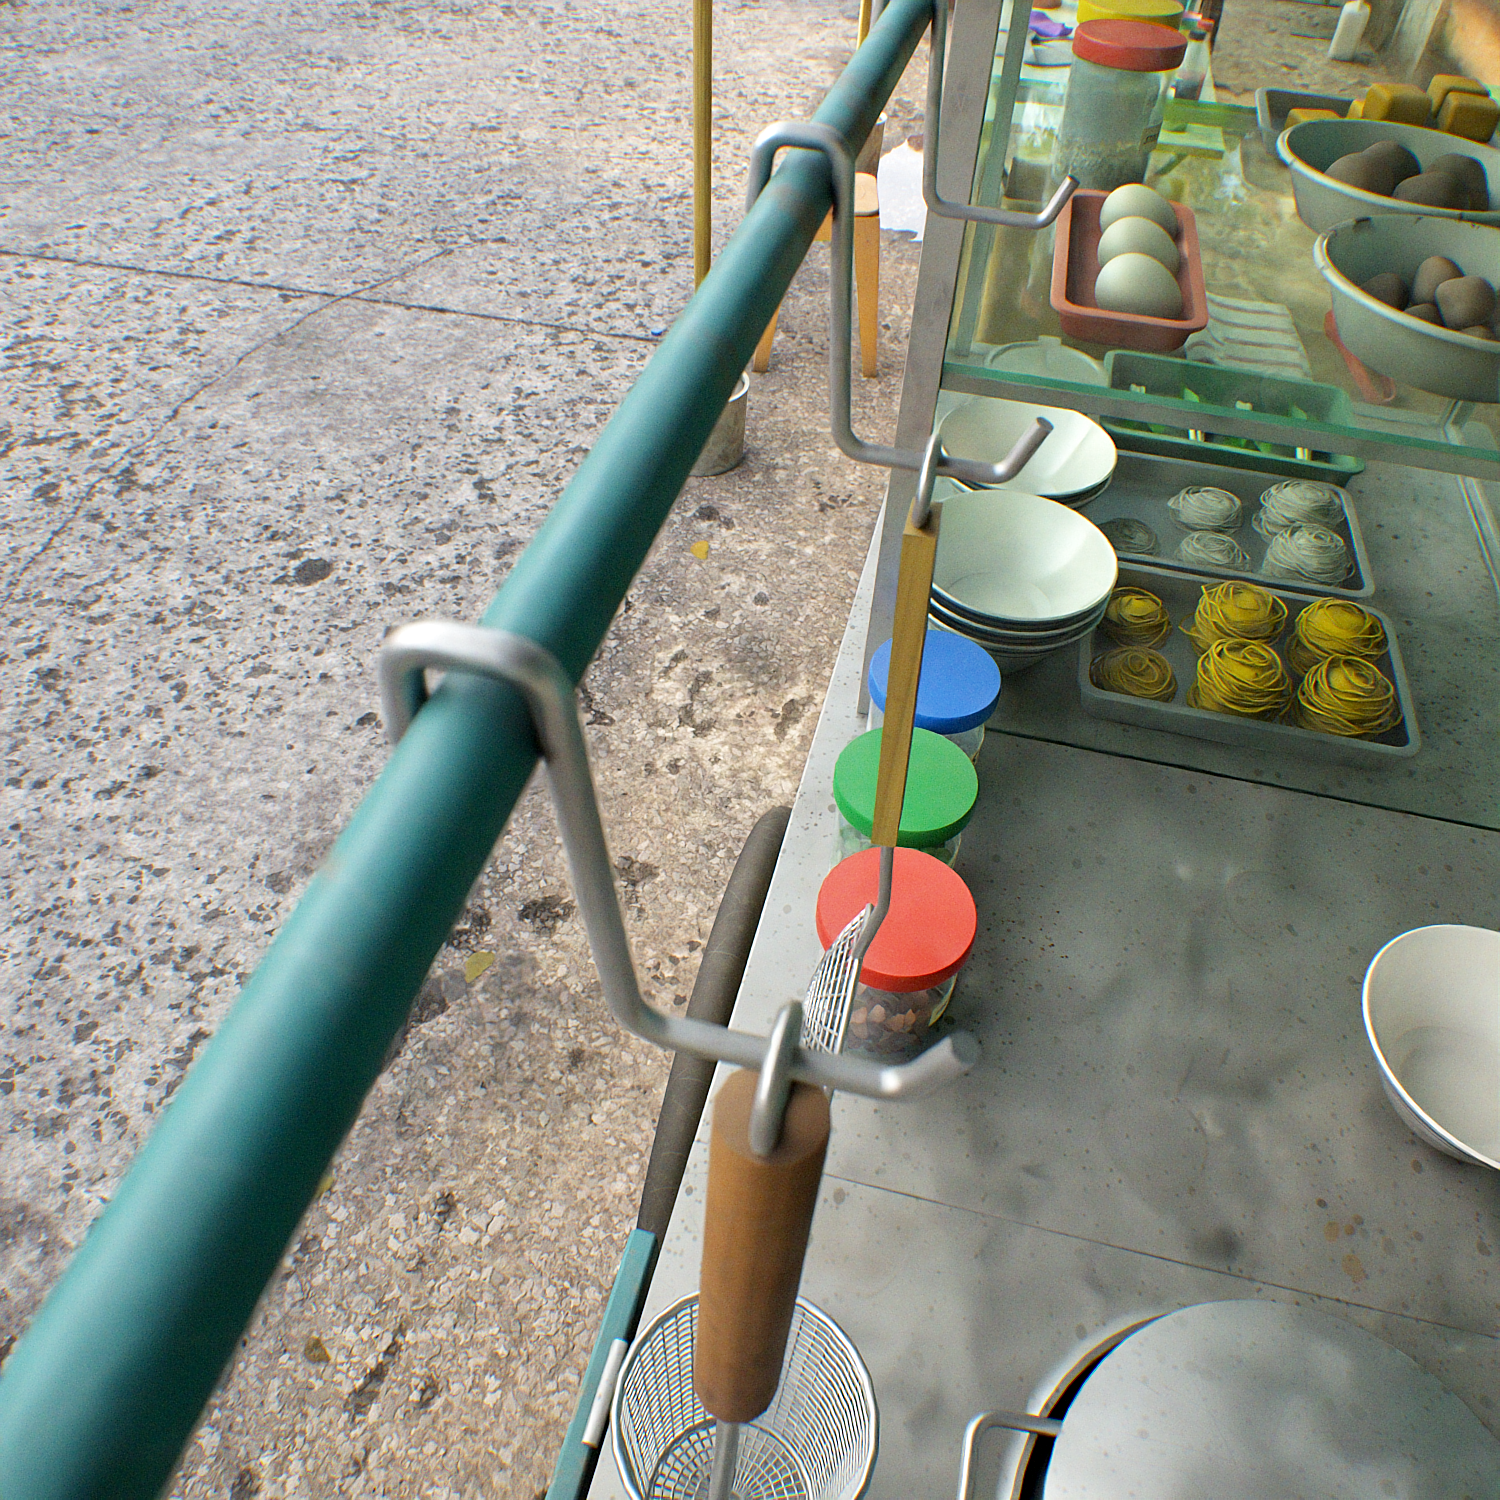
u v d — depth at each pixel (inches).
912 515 11.67
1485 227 28.34
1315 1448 18.88
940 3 14.47
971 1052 6.29
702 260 92.61
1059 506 35.52
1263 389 46.99
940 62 14.99
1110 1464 18.99
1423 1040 26.66
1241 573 37.69
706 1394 9.86
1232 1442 18.96
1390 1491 18.43
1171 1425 19.29
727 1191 7.45
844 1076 6.77
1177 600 37.98
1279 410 47.37
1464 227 28.44
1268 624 35.25
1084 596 34.02
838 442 11.63
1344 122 34.02
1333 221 31.30
